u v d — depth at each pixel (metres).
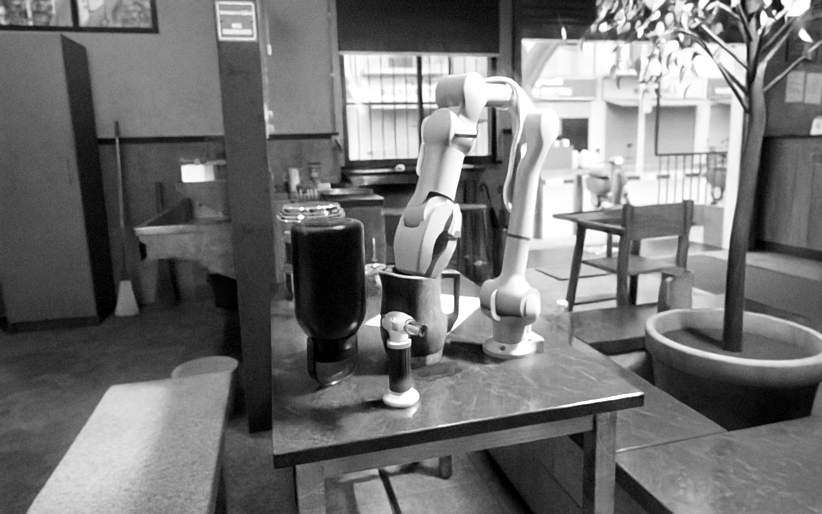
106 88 3.909
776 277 4.420
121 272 3.861
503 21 4.582
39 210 3.471
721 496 1.076
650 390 1.536
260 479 1.924
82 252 3.572
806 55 1.170
